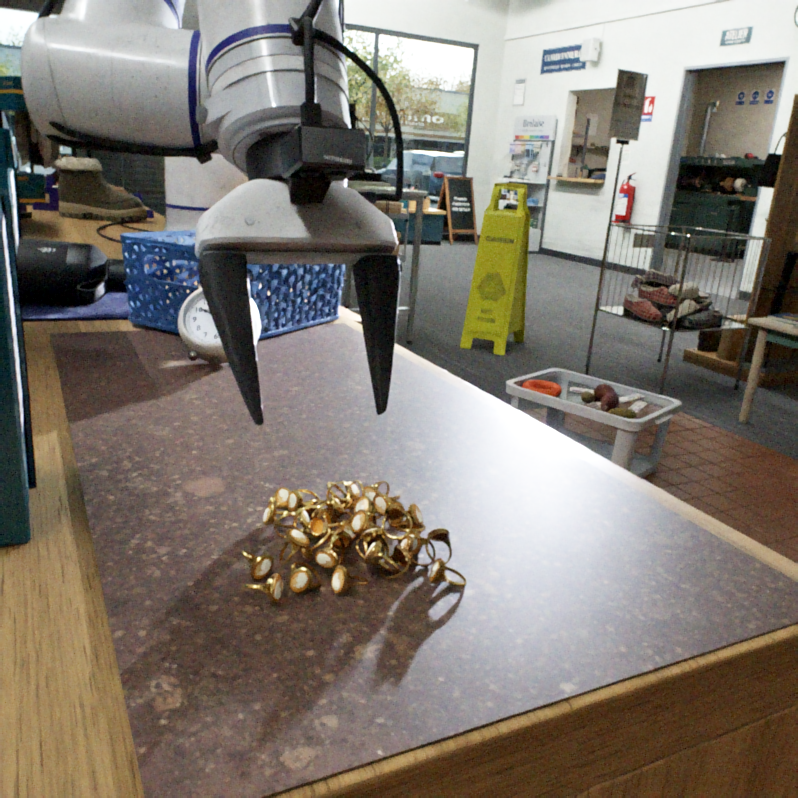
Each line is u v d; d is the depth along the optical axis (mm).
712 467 2833
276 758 299
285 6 484
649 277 3927
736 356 4256
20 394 443
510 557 467
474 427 695
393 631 385
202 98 603
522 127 9751
